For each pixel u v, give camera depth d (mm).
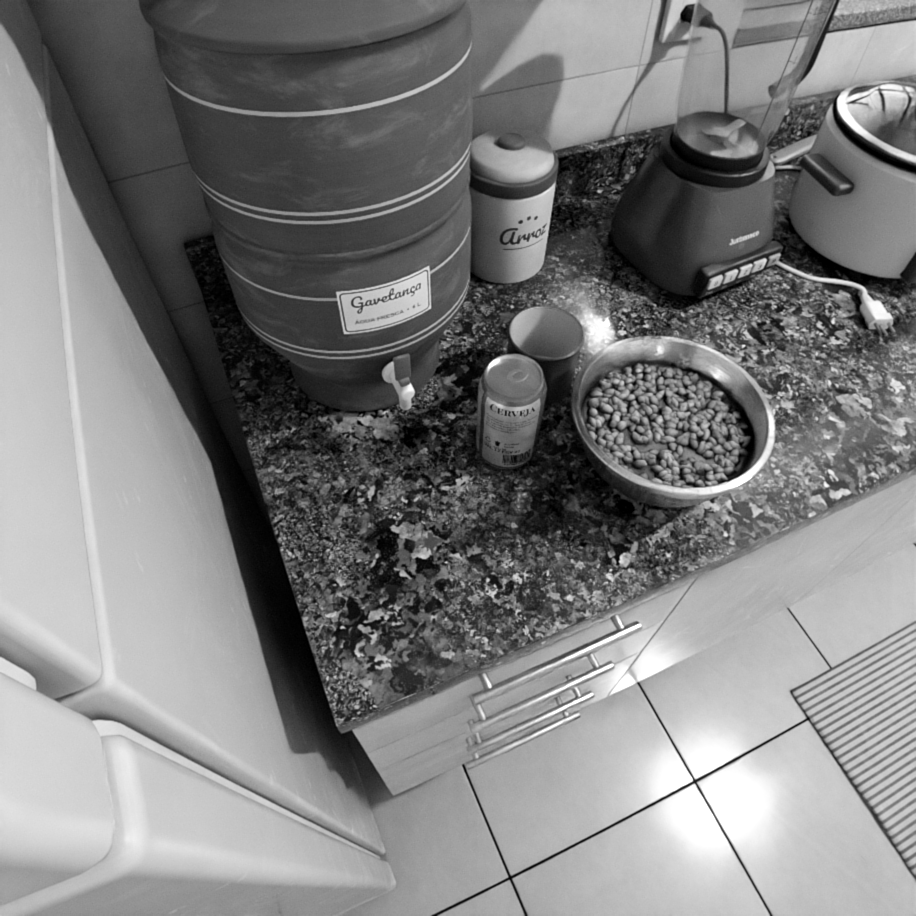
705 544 651
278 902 505
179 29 402
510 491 687
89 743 205
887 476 697
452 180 536
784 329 825
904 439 726
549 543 653
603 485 691
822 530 917
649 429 650
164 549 398
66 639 216
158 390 577
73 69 620
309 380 737
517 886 1232
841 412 748
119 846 214
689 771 1350
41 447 254
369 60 415
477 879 1239
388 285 561
